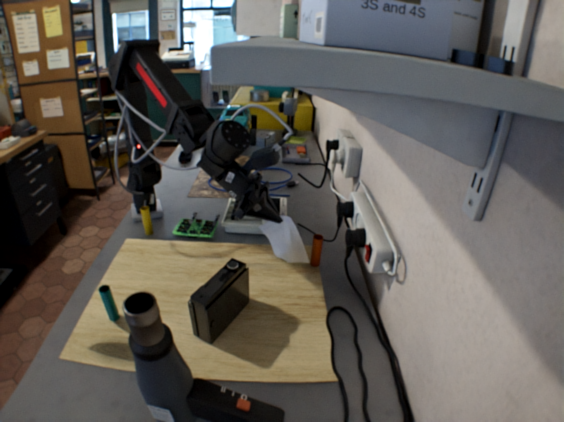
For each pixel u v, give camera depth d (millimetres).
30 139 1701
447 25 168
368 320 575
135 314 285
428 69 139
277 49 135
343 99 257
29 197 1750
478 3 260
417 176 473
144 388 334
